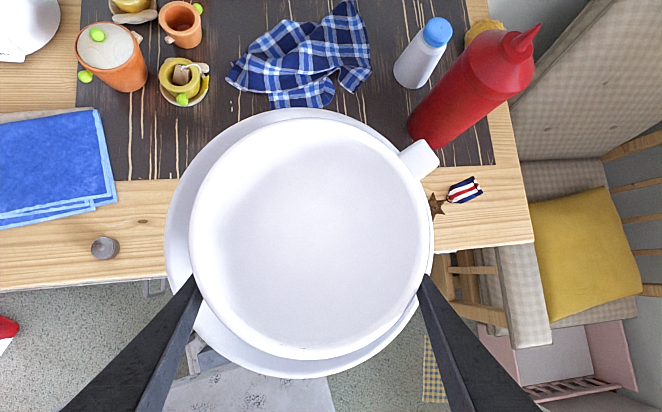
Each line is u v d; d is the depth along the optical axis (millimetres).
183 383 423
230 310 119
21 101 460
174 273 159
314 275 172
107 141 465
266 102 513
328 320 144
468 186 539
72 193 433
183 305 119
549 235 918
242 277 148
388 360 1297
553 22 834
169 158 473
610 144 1047
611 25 611
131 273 439
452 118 437
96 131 458
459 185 537
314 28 537
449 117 438
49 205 427
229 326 118
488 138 561
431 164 146
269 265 167
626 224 1246
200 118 492
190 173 166
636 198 1206
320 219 178
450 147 547
